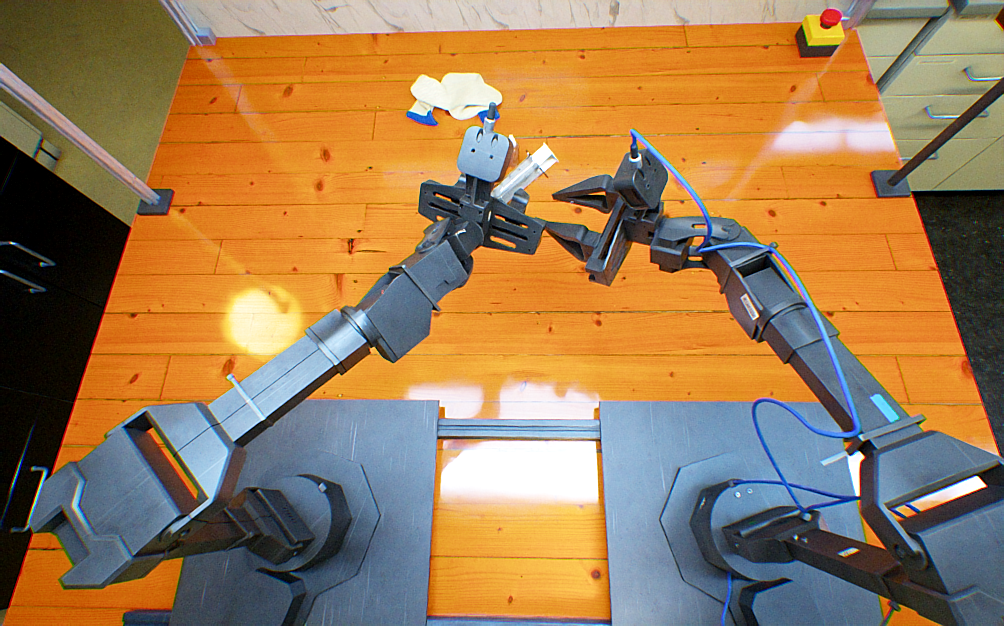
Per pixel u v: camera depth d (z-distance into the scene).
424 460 0.795
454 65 1.145
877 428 0.385
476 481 0.815
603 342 0.892
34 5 2.577
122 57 2.417
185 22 1.141
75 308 1.544
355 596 0.729
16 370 1.362
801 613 0.654
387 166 1.050
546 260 0.955
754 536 0.591
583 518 0.788
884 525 0.350
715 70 1.109
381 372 0.888
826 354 0.427
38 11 2.560
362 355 0.451
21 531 1.346
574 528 0.784
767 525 0.615
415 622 0.714
